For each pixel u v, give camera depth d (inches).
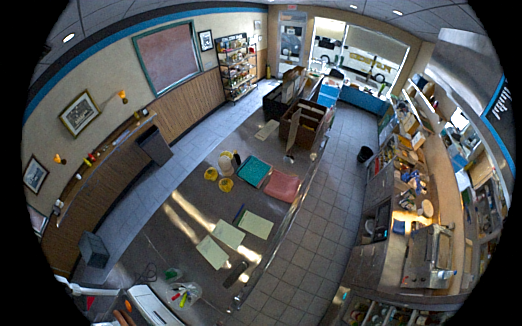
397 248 32.60
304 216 76.71
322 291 48.80
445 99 43.86
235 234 23.08
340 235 68.04
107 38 32.26
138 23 43.47
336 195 84.59
